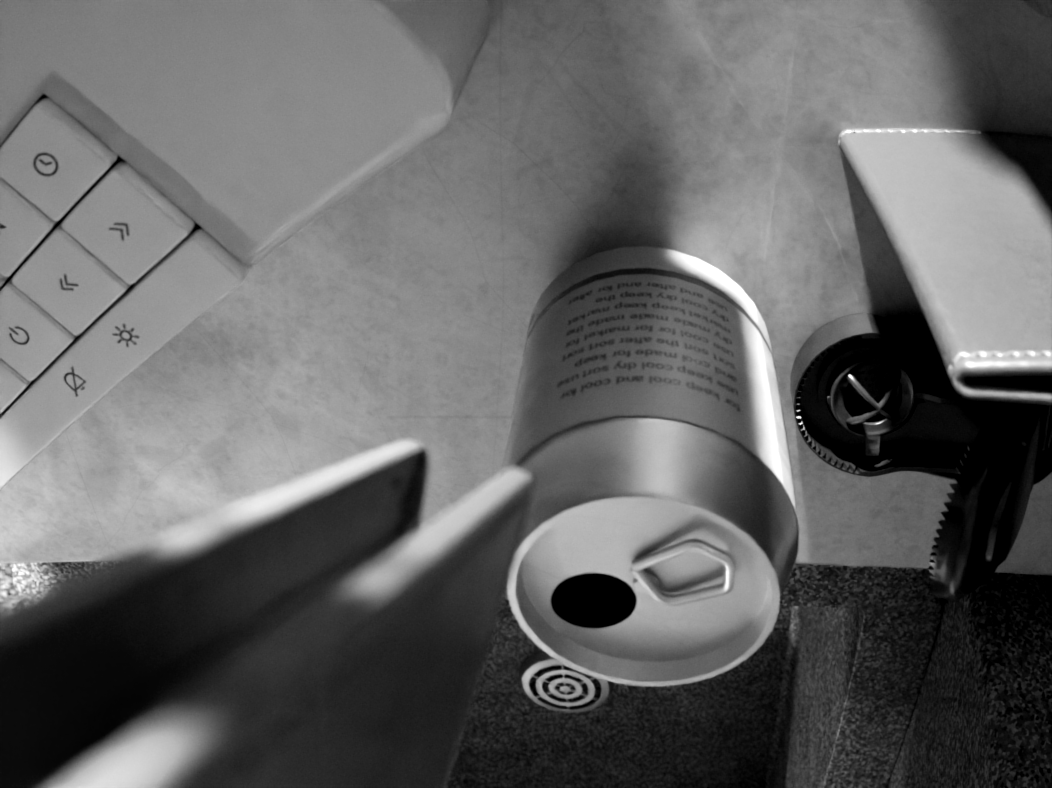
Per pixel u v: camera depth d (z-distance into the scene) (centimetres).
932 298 12.8
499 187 22.3
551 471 18.1
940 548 18.4
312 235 24.9
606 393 18.0
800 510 27.5
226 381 30.0
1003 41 13.2
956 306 12.4
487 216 23.1
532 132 20.7
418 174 22.6
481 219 23.2
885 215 14.9
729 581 17.8
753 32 16.5
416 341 26.9
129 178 17.0
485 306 25.3
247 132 15.9
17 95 16.0
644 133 19.8
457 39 15.1
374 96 14.8
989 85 14.5
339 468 8.0
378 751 6.6
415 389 28.3
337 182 16.4
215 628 6.1
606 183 21.3
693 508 16.5
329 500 7.4
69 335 20.6
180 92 15.5
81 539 38.3
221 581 6.0
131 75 15.3
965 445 22.8
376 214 23.9
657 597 18.9
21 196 17.8
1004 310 11.9
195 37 14.4
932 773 36.7
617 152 20.5
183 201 17.5
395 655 6.1
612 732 76.8
